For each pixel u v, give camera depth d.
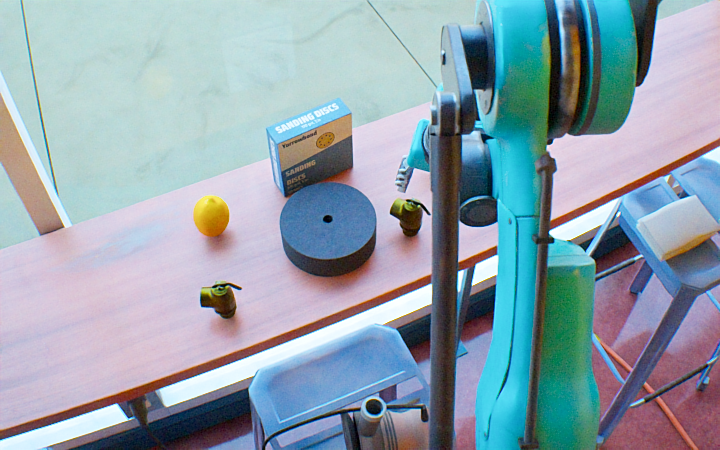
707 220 1.523
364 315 2.059
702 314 2.196
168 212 1.251
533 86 0.408
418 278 1.145
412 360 1.369
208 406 1.936
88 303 1.124
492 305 2.245
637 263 2.356
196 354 1.061
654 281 2.301
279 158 1.197
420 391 1.322
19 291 1.138
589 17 0.407
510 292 0.445
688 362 2.080
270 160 1.328
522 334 0.439
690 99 1.398
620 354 2.125
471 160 0.726
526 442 0.423
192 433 2.007
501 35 0.406
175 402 1.877
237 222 1.233
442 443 0.404
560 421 0.427
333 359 1.380
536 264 0.432
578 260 0.449
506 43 0.405
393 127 1.374
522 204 0.433
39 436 1.792
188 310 1.115
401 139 1.353
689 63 1.473
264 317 1.105
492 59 0.421
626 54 0.403
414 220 1.160
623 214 1.610
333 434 1.267
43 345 1.068
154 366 1.046
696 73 1.451
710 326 2.161
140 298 1.131
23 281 1.152
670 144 1.317
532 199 0.428
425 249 1.183
